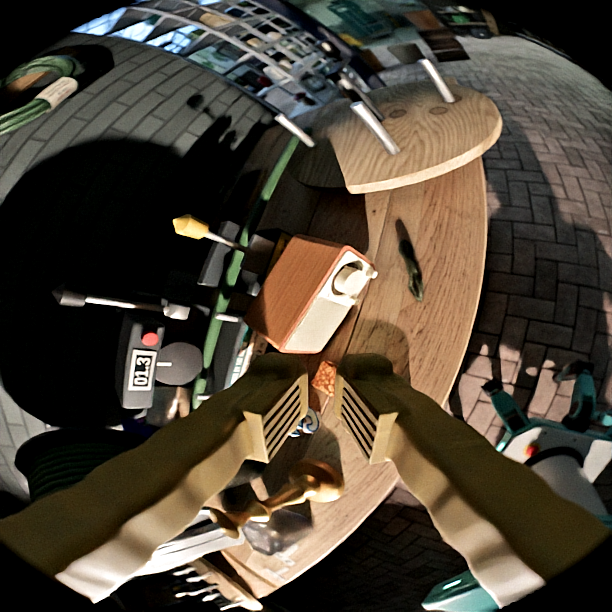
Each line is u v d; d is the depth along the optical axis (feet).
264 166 1.786
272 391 0.227
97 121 0.915
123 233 1.554
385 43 5.231
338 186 0.961
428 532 1.937
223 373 1.099
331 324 0.929
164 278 1.456
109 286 1.585
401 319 0.846
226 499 1.204
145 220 1.655
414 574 1.409
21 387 1.032
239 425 0.184
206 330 1.199
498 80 1.961
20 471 0.478
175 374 0.991
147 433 1.571
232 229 1.171
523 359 2.199
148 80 0.929
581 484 0.368
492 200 2.693
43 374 1.209
